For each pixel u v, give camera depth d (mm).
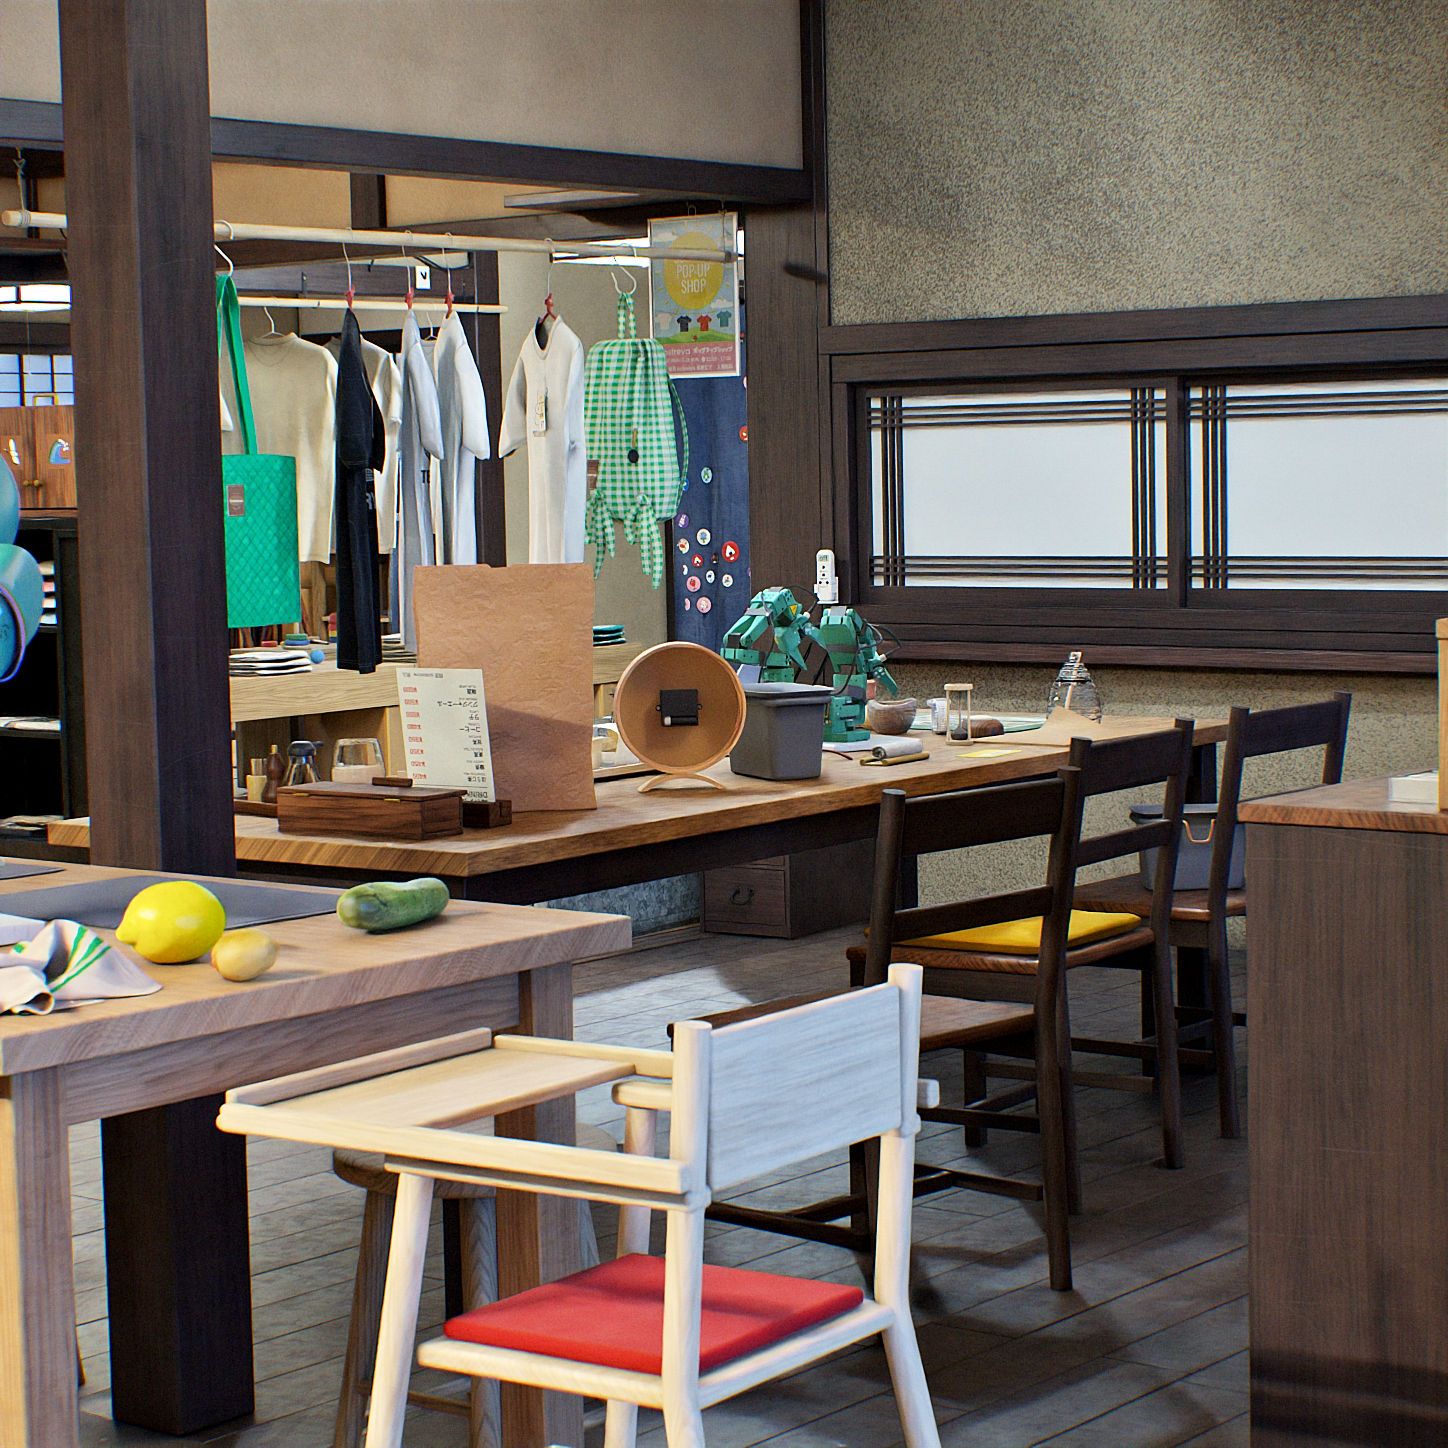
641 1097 2791
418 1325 4371
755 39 7887
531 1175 2480
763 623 5781
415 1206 2554
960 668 7880
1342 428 7275
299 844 4404
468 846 4294
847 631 5546
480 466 11493
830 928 7890
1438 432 7130
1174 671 7504
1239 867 5646
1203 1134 5473
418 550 7095
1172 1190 5065
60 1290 2635
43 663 9833
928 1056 6231
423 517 7052
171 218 3807
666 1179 2381
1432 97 6989
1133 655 7469
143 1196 3892
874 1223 4210
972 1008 4510
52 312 14989
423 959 2893
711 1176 2421
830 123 7995
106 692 3862
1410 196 7040
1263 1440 3117
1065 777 4394
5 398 14830
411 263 11223
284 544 6928
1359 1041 3018
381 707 10569
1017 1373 4084
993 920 4338
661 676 4974
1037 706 7749
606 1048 2853
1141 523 7563
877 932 4170
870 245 7948
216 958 2758
